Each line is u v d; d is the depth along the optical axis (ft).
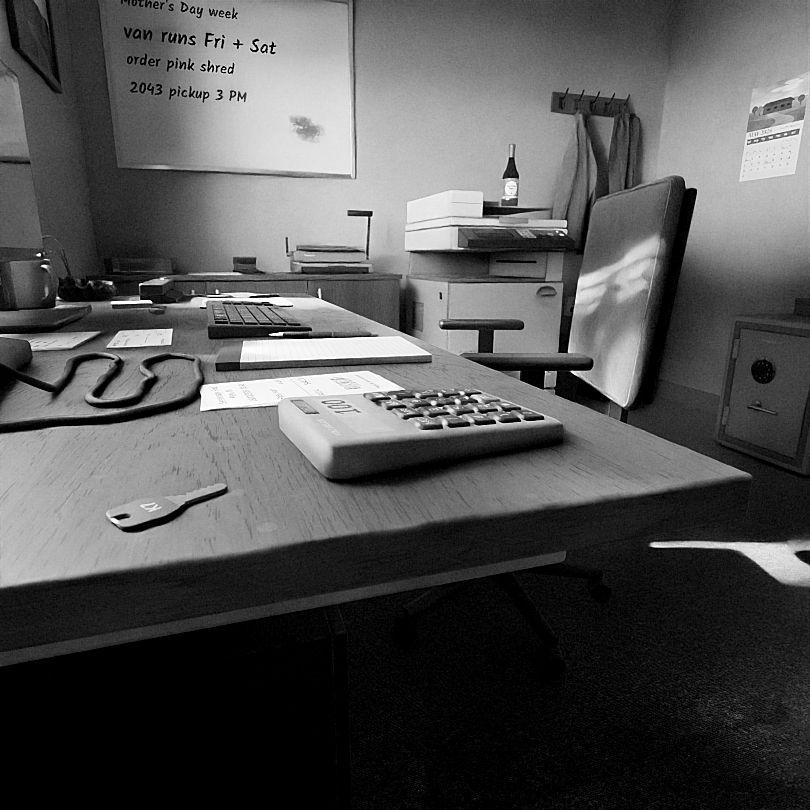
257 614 0.816
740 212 9.470
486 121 9.859
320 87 8.856
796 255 8.613
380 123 9.311
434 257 9.622
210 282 7.528
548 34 9.828
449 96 9.555
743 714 3.461
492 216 9.615
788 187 8.652
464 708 3.496
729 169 9.608
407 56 9.189
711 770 3.081
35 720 3.389
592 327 4.207
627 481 0.877
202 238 8.892
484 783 2.998
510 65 9.752
